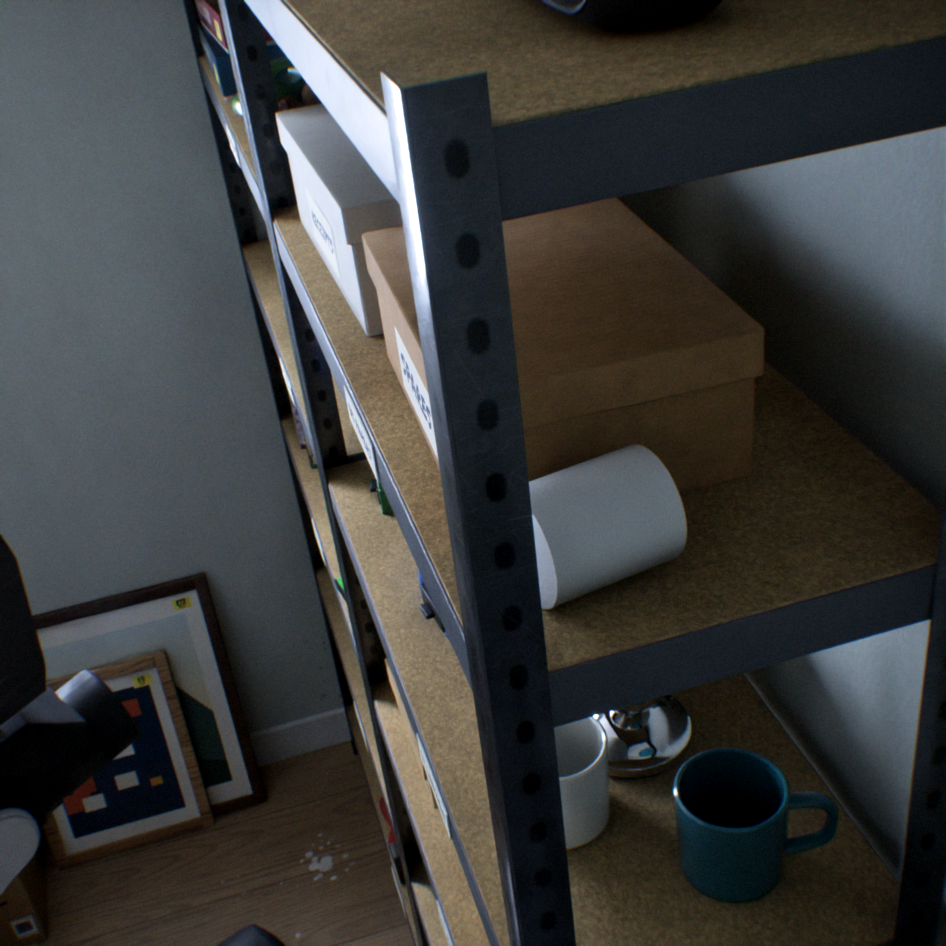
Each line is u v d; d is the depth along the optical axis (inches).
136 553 94.47
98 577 94.64
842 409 32.63
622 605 25.98
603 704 25.39
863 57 19.62
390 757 60.67
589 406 27.25
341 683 104.99
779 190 33.04
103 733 59.59
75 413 87.41
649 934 33.79
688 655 25.34
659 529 25.45
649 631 25.17
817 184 31.02
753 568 26.50
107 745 59.88
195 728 100.69
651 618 25.51
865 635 26.46
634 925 34.09
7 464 87.99
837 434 30.62
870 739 35.86
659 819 37.14
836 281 31.29
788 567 26.39
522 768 25.59
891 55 19.74
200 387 88.95
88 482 90.39
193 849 100.88
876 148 28.07
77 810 99.62
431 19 25.27
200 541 95.45
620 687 25.28
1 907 92.01
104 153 79.03
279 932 92.90
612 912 34.54
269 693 104.81
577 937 33.99
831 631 26.11
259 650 102.24
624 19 21.52
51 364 85.14
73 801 99.28
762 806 35.41
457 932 50.57
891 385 29.95
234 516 95.13
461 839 37.44
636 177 19.62
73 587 94.50
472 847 37.10
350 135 23.94
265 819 102.68
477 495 21.81
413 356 30.14
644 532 25.31
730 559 26.87
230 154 80.12
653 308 28.85
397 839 72.21
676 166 19.71
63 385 86.13
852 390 31.86
